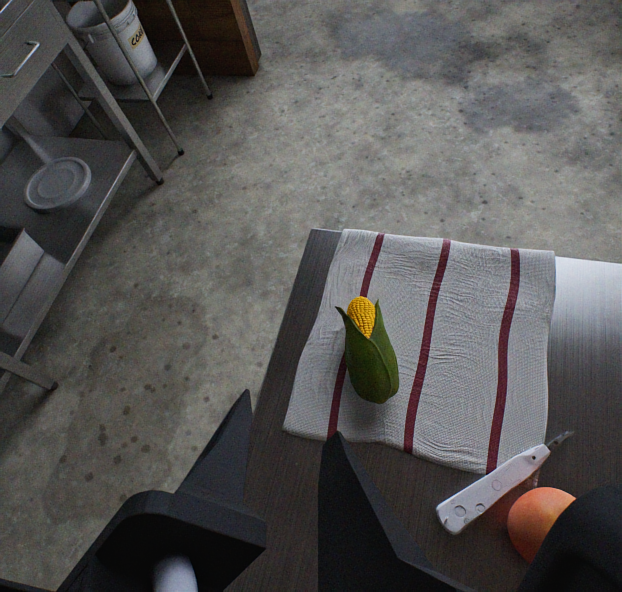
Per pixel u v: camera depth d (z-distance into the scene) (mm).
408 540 152
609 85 1937
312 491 559
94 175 1868
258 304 1706
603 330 594
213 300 1747
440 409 580
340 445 183
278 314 1672
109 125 2367
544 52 2097
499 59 2123
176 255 1882
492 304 635
